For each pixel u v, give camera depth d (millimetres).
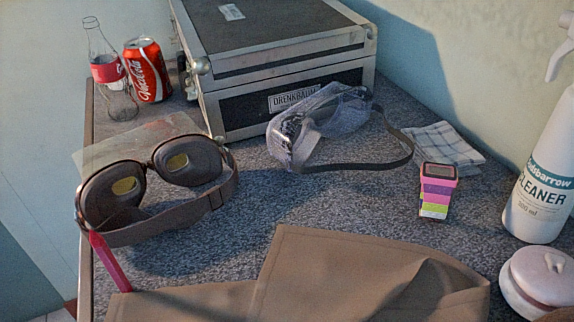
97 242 352
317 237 450
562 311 261
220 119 570
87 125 674
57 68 802
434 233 446
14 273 1136
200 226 476
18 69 775
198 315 382
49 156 904
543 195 384
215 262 433
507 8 458
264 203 500
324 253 432
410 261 415
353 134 605
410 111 645
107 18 784
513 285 358
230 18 637
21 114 826
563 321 253
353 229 458
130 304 390
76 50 796
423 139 547
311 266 416
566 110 338
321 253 432
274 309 381
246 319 375
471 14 512
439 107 630
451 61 573
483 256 417
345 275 402
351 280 396
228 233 465
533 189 390
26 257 1120
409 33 647
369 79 622
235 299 391
